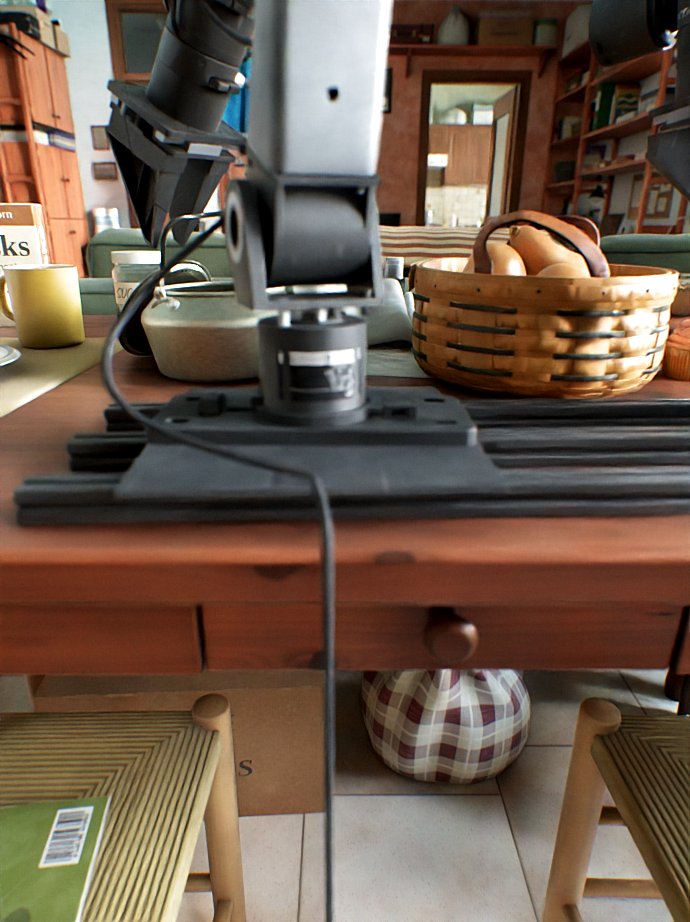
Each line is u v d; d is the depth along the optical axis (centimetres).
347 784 103.4
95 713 59.1
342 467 31.1
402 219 586.4
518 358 50.9
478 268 50.8
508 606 37.2
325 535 24.2
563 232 47.7
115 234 125.4
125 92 47.7
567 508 31.5
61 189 521.9
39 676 111.7
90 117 553.4
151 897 42.6
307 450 33.5
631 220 464.6
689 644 38.1
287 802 96.7
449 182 844.8
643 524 31.0
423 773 101.6
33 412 49.1
